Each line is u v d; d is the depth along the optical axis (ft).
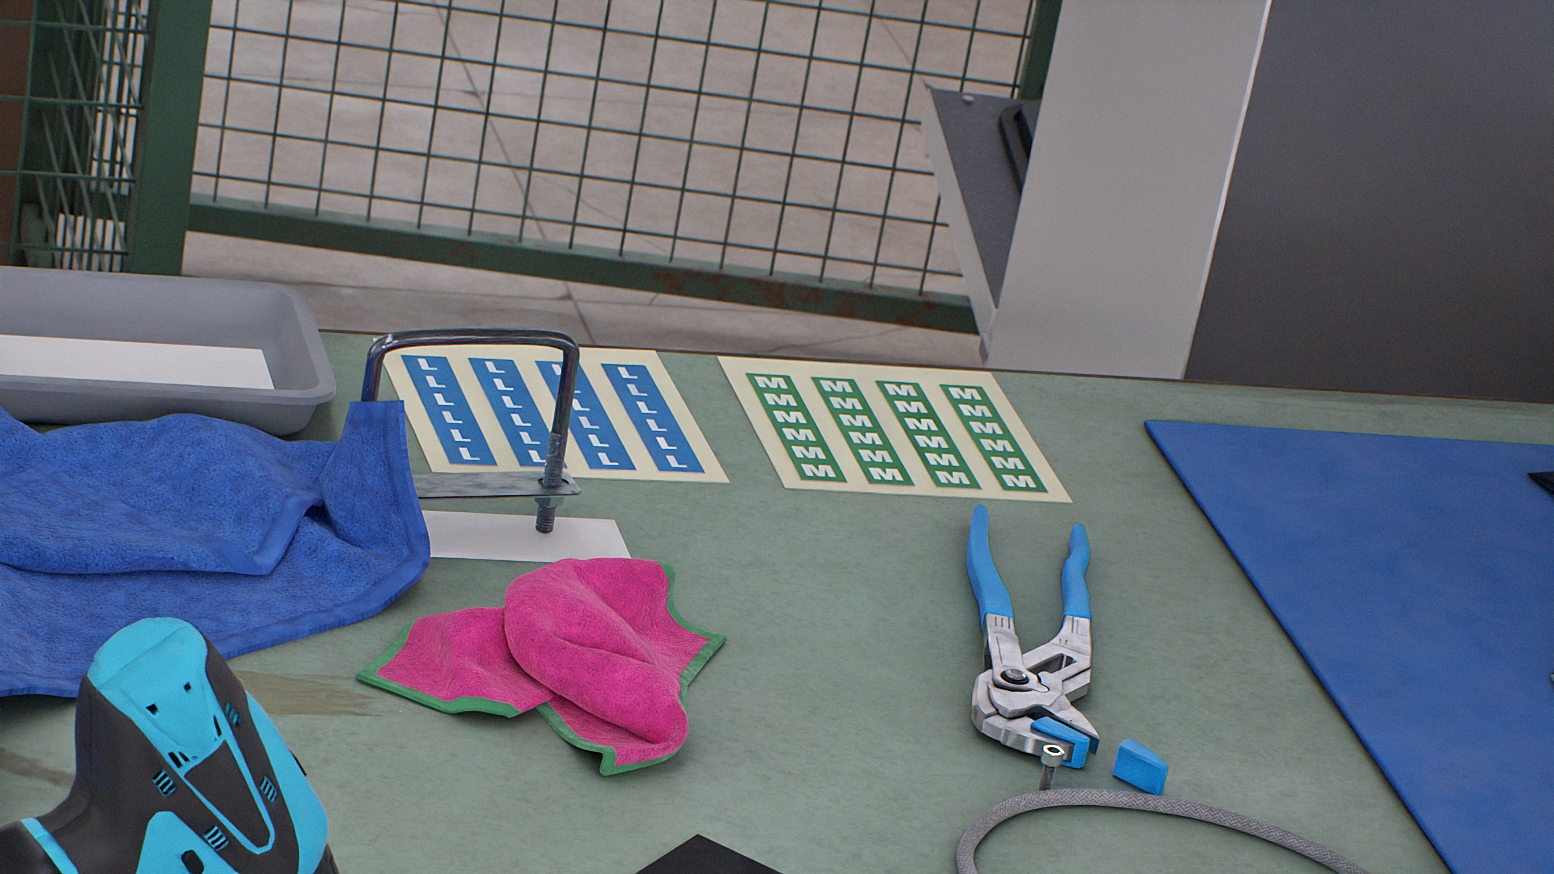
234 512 7.048
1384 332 9.712
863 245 15.392
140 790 5.540
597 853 6.384
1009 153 13.116
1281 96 9.435
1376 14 9.355
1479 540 7.786
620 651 6.778
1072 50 11.319
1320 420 8.184
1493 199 9.571
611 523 7.338
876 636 7.128
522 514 7.317
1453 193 9.560
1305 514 7.763
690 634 7.012
